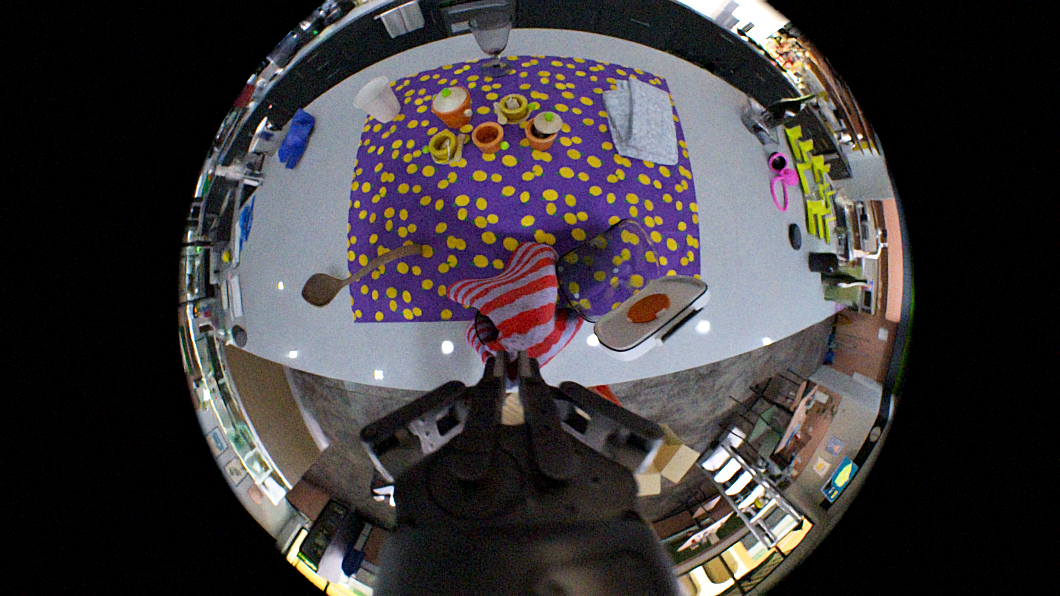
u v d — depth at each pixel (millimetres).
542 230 374
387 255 304
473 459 52
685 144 367
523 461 61
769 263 427
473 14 495
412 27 425
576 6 484
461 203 356
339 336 367
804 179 388
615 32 681
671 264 400
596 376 420
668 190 379
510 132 343
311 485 1487
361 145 311
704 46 549
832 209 451
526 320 165
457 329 387
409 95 303
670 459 1371
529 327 164
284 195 289
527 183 360
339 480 1543
